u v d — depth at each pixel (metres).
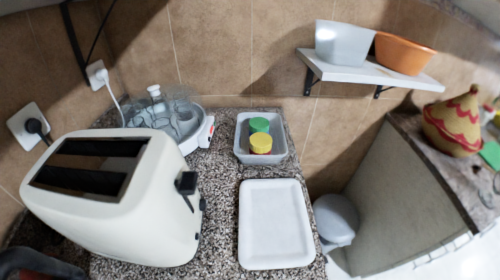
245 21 0.464
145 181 0.165
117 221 0.129
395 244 0.523
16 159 0.197
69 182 0.193
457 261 0.602
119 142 0.218
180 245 0.200
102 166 0.176
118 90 0.563
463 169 0.361
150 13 0.434
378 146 0.727
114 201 0.142
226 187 0.373
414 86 0.340
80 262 0.207
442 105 0.442
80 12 0.337
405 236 0.482
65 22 0.293
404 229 0.496
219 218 0.315
